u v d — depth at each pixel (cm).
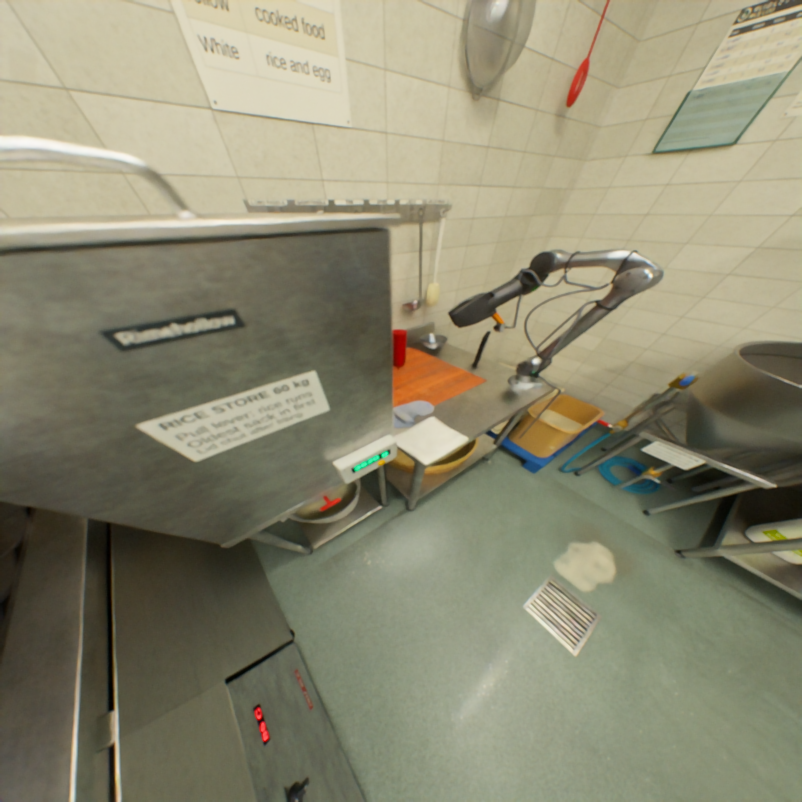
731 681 78.4
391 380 44.5
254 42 42.0
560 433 116.5
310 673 80.8
